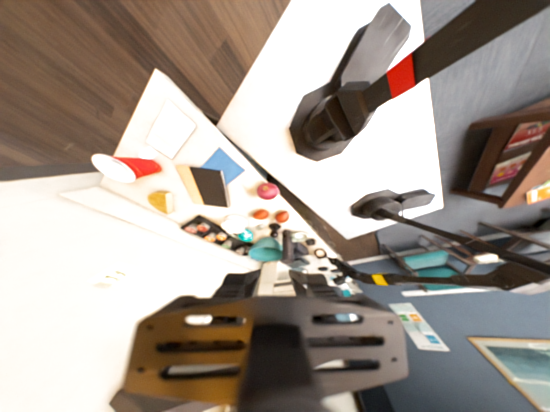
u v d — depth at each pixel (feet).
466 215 5.072
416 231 5.952
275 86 0.951
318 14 0.730
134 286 1.246
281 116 1.086
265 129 1.160
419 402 3.933
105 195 1.402
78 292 0.998
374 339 0.228
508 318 4.224
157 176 1.300
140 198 1.532
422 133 1.160
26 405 0.697
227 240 2.222
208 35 2.041
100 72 2.364
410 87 0.502
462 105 2.613
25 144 3.353
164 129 0.977
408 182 1.546
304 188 1.641
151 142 1.045
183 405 0.762
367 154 1.308
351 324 0.218
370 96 0.608
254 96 0.995
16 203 0.999
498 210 4.832
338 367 0.211
